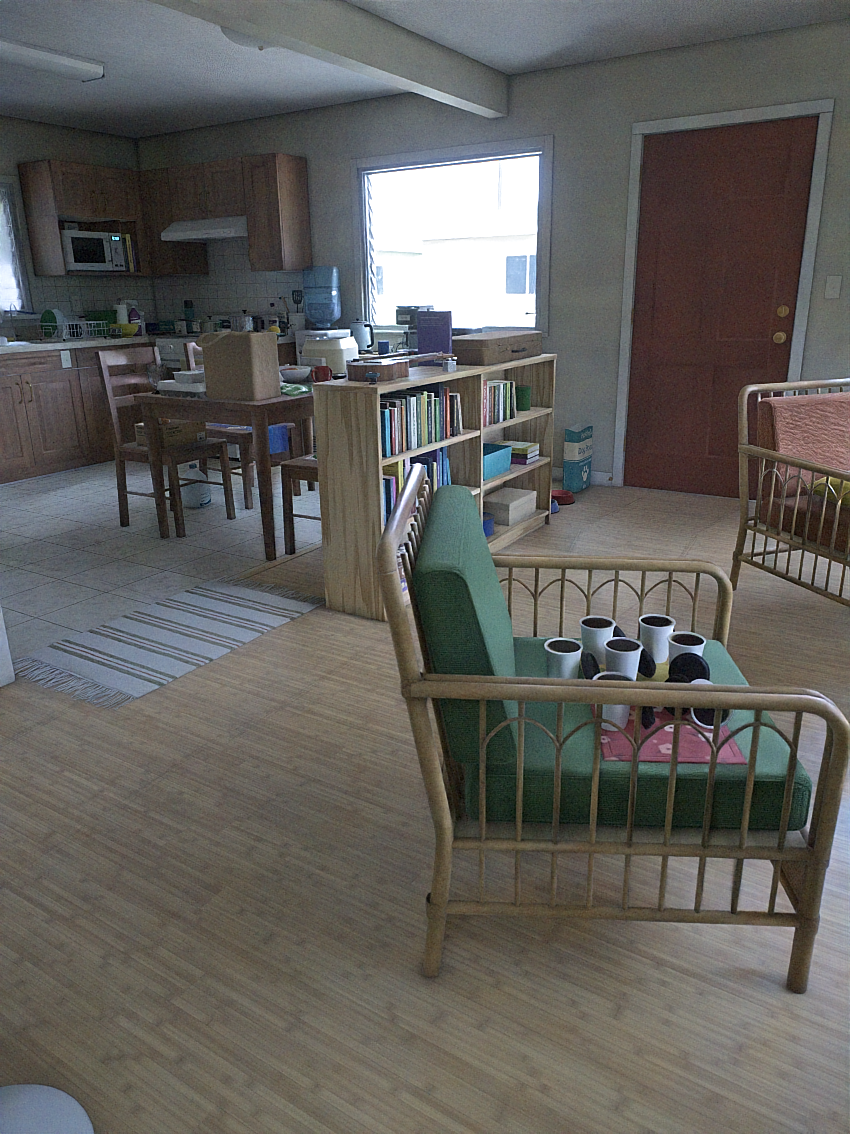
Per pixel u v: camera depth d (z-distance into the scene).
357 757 2.225
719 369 4.664
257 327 6.137
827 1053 1.346
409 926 1.630
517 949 1.569
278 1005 1.455
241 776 2.147
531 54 4.420
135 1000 1.471
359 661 2.802
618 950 1.562
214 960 1.556
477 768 1.435
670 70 4.372
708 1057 1.342
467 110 4.731
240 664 2.795
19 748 2.300
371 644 2.935
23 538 4.303
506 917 1.649
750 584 3.453
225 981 1.508
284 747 2.280
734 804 1.404
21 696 2.599
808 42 4.013
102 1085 1.314
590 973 1.511
